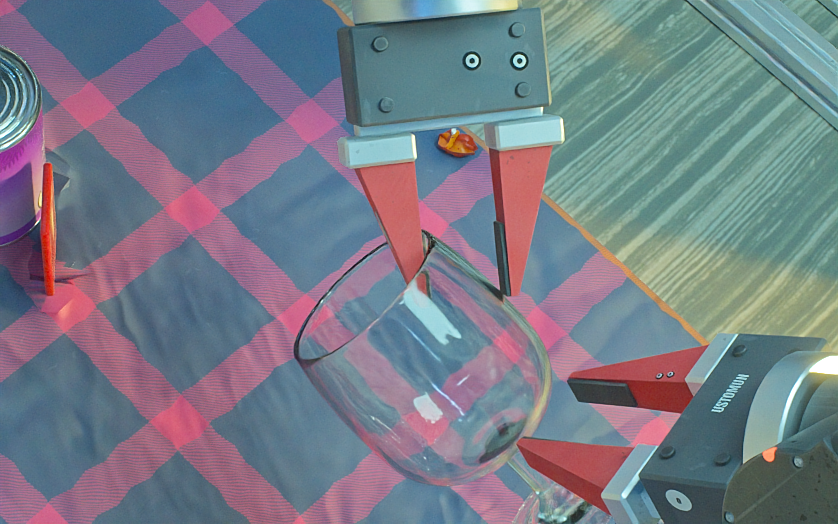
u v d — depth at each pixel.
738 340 0.641
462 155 1.019
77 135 0.985
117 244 0.956
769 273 1.021
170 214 0.971
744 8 1.077
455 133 1.016
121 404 0.911
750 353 0.630
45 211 0.871
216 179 0.987
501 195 0.697
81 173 0.973
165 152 0.989
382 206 0.686
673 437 0.610
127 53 1.018
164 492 0.892
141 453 0.900
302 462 0.913
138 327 0.934
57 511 0.877
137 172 0.980
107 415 0.907
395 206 0.687
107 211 0.965
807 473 0.502
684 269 1.012
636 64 1.079
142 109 1.001
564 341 0.974
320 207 0.989
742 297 1.009
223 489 0.898
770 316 1.006
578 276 0.996
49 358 0.916
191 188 0.981
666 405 0.670
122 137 0.989
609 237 1.014
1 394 0.902
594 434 0.949
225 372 0.930
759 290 1.014
